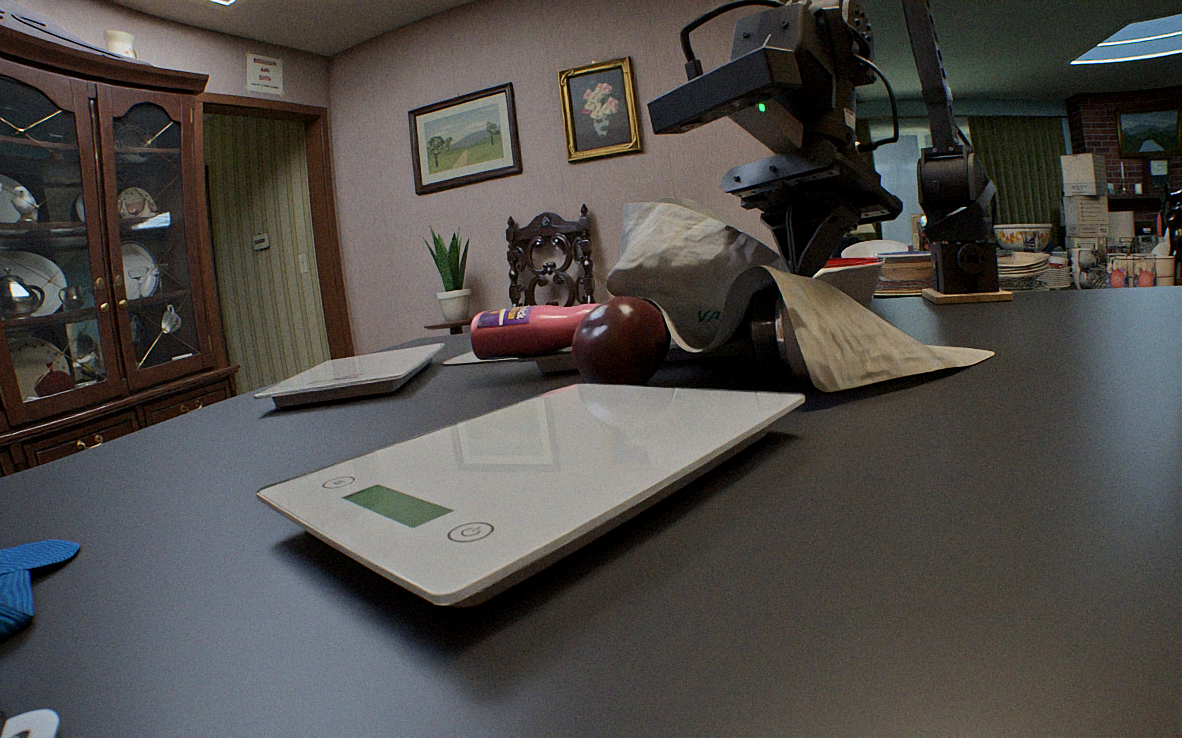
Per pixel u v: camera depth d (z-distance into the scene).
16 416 1.364
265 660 0.164
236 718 0.134
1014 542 0.178
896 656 0.140
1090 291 0.764
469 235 3.213
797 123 0.437
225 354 3.956
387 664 0.165
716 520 0.241
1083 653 0.116
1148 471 0.197
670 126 0.440
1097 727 0.095
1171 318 0.493
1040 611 0.138
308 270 3.583
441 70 3.067
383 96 3.198
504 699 0.147
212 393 2.109
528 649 0.170
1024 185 5.825
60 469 0.435
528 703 0.145
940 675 0.127
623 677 0.152
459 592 0.167
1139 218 5.115
